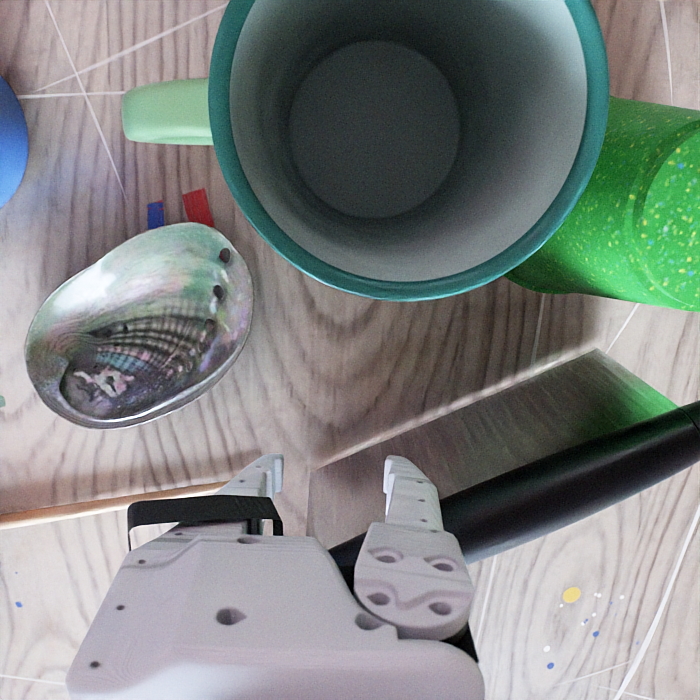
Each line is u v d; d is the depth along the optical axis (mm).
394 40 201
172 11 206
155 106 137
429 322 247
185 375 252
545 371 249
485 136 185
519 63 145
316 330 251
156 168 229
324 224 180
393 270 144
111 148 226
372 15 174
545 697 330
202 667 77
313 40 176
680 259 131
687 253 130
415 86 209
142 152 226
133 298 243
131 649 85
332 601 86
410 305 245
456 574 92
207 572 92
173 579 97
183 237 225
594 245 149
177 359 253
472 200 176
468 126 203
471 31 158
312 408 264
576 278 175
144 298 243
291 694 78
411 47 202
